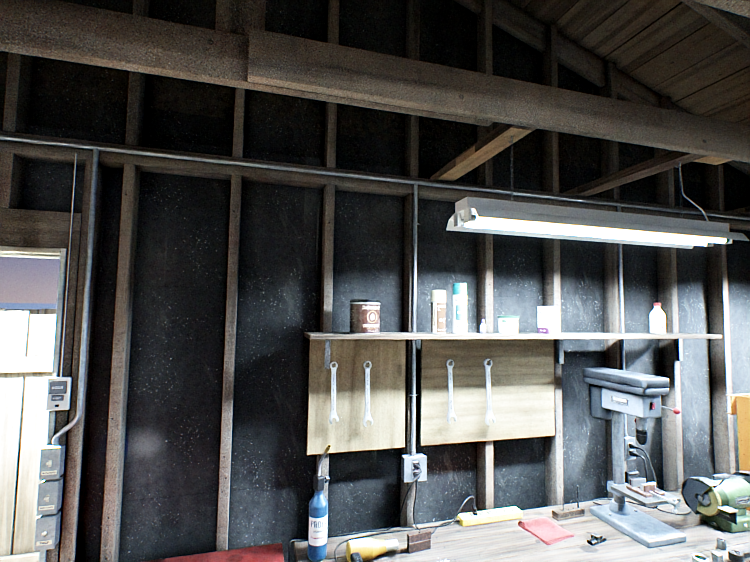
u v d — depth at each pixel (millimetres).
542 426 2109
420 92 1310
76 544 1578
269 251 1891
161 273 1763
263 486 1824
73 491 1552
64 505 1541
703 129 1646
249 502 1803
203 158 1731
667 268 2460
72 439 1561
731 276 2692
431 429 1942
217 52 1186
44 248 1571
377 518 1952
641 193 2524
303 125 1970
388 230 2057
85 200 1622
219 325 1813
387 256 2049
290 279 1909
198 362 1780
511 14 2285
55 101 1691
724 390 2515
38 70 1681
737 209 2649
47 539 1482
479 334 1830
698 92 2448
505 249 2237
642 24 2165
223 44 1192
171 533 1711
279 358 1875
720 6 878
